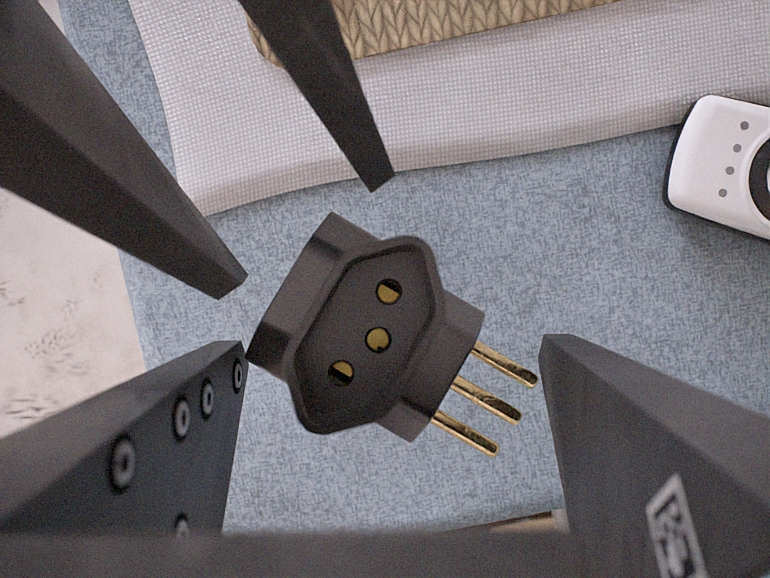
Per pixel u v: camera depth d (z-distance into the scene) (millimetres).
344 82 116
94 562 53
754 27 224
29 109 95
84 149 105
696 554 76
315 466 239
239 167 227
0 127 95
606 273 233
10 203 320
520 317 234
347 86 117
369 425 238
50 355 327
